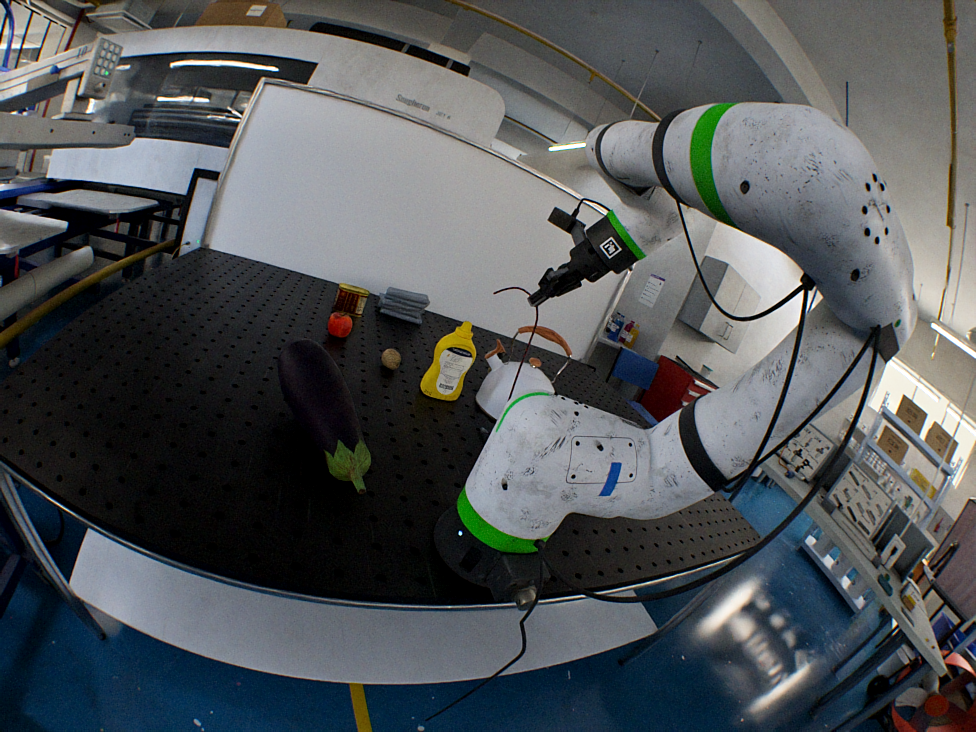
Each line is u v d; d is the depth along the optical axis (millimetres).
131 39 555
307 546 389
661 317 3069
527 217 1528
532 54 4039
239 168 1093
